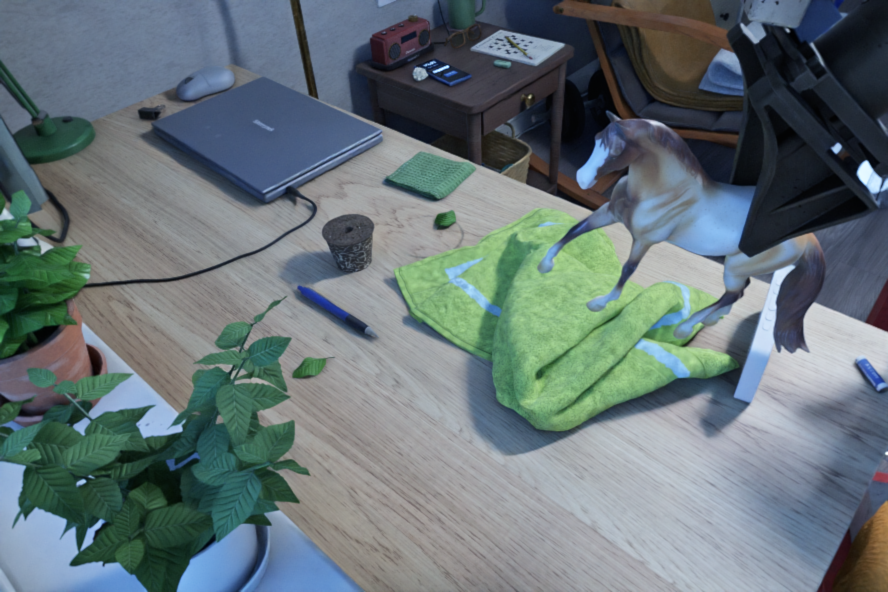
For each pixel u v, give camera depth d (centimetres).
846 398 66.2
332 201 97.1
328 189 99.5
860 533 72.7
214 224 94.5
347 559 56.7
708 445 63.0
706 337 73.2
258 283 84.3
